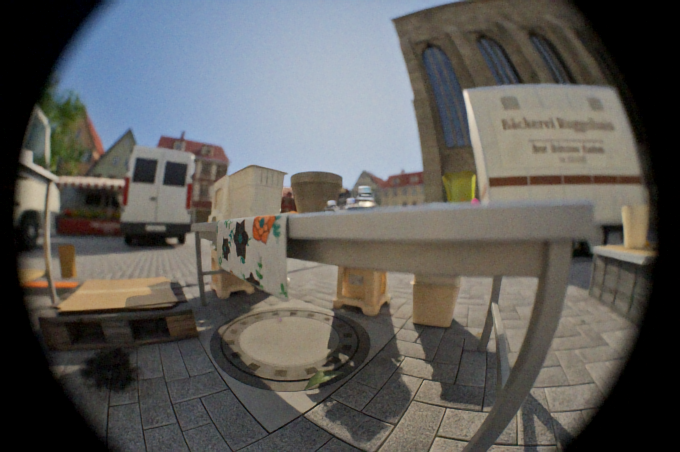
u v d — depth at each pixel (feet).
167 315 1.734
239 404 1.067
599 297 1.016
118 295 1.471
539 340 0.348
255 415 0.982
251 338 2.375
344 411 1.151
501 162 6.357
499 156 6.396
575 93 2.677
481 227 0.520
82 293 0.938
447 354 1.820
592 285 1.351
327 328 2.917
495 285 1.674
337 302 3.809
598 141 2.335
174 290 2.567
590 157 2.881
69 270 1.547
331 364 1.931
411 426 0.867
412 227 0.678
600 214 2.702
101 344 0.760
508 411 0.320
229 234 1.666
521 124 5.379
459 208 0.571
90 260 3.518
